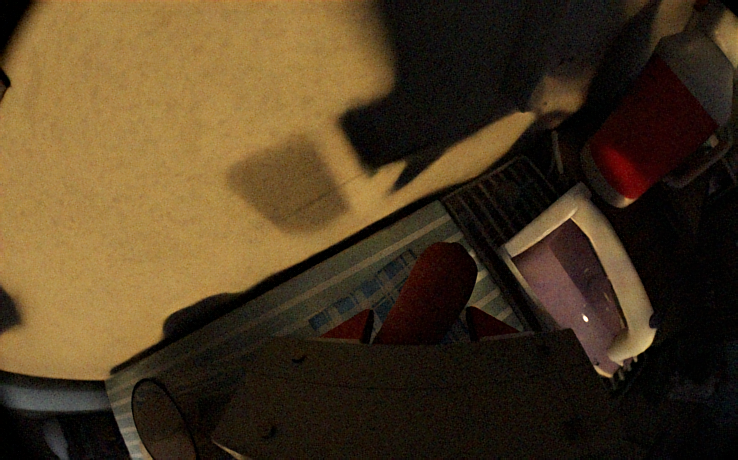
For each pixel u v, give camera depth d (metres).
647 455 0.289
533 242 0.244
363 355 0.088
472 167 0.344
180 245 0.163
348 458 0.050
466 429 0.055
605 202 0.310
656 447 0.281
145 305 0.190
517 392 0.063
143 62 0.056
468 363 0.078
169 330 0.270
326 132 0.160
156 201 0.118
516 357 0.076
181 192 0.127
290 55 0.099
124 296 0.156
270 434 0.055
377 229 0.361
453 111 0.207
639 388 0.579
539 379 0.064
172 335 0.289
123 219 0.106
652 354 0.581
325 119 0.149
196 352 0.265
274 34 0.085
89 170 0.068
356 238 0.349
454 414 0.061
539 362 0.071
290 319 0.281
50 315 0.083
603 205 0.308
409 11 0.103
